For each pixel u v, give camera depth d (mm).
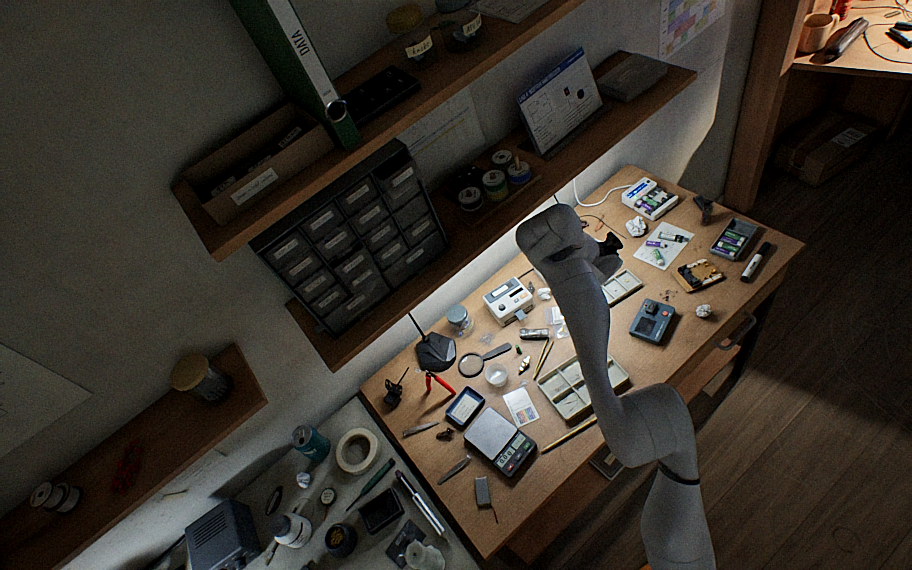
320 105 681
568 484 1626
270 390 1209
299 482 1250
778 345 1857
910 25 1616
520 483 1103
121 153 753
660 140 1688
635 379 1170
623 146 1571
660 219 1429
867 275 1921
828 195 2182
